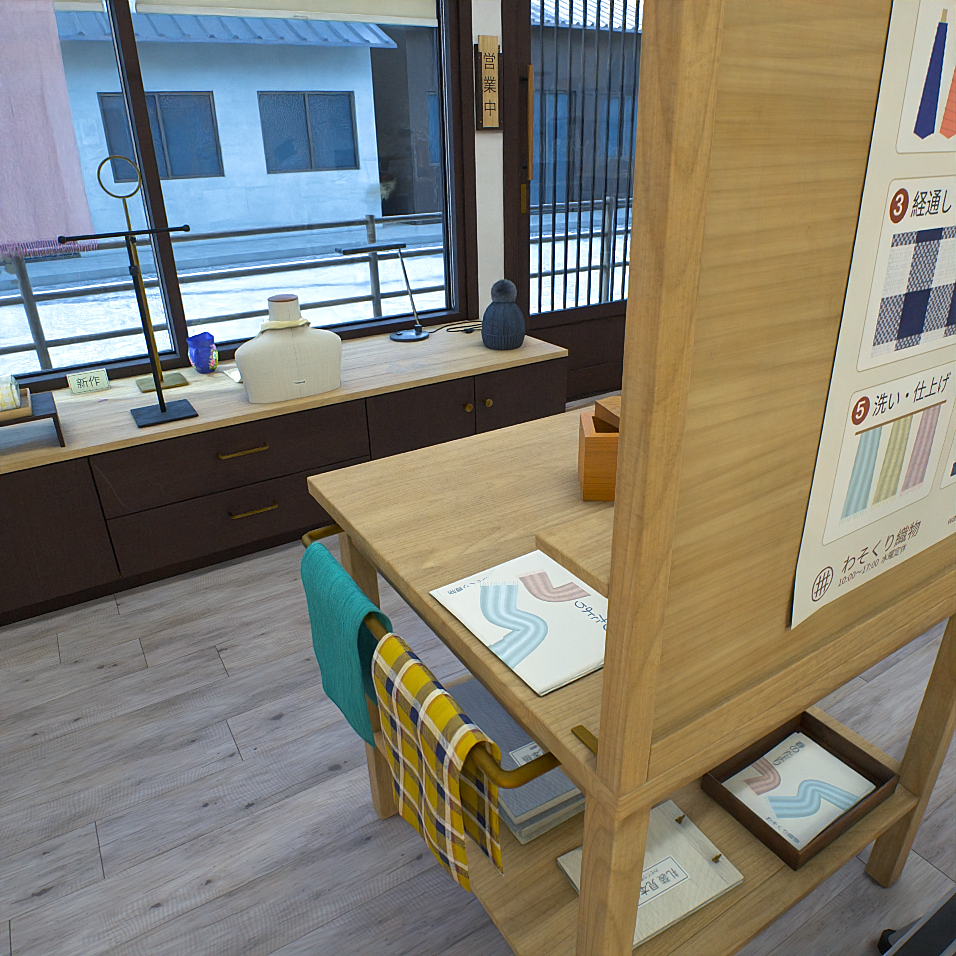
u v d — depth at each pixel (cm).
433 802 75.4
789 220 44.6
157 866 132.9
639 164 39.0
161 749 159.7
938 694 107.7
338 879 130.2
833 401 54.2
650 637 51.1
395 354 269.1
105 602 212.9
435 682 75.4
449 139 286.3
